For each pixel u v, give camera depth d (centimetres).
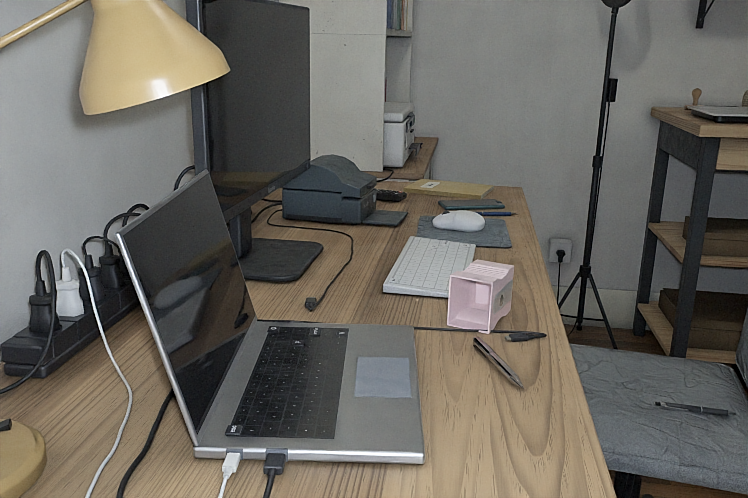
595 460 69.2
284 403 75.5
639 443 124.3
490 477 66.1
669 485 191.2
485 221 158.4
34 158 95.4
